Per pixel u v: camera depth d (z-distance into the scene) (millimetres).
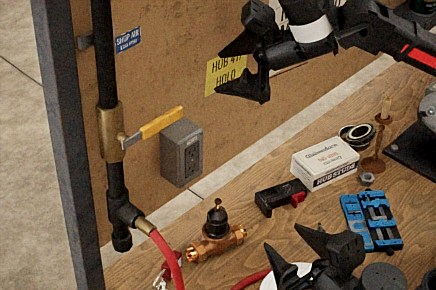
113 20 997
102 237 1228
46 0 870
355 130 1640
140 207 1272
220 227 1303
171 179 1246
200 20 1145
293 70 1451
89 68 1008
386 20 1008
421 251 1376
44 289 2353
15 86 3276
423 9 1635
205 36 1176
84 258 1191
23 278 2387
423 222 1439
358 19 1010
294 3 1006
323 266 978
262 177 1541
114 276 1318
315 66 1514
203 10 1139
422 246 1386
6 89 3257
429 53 1036
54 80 950
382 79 1847
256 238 1401
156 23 1069
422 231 1419
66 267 2433
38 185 2754
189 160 1220
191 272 1330
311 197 1494
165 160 1231
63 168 1066
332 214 1455
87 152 1092
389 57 3532
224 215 1298
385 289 865
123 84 1080
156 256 1359
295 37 1057
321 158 1517
